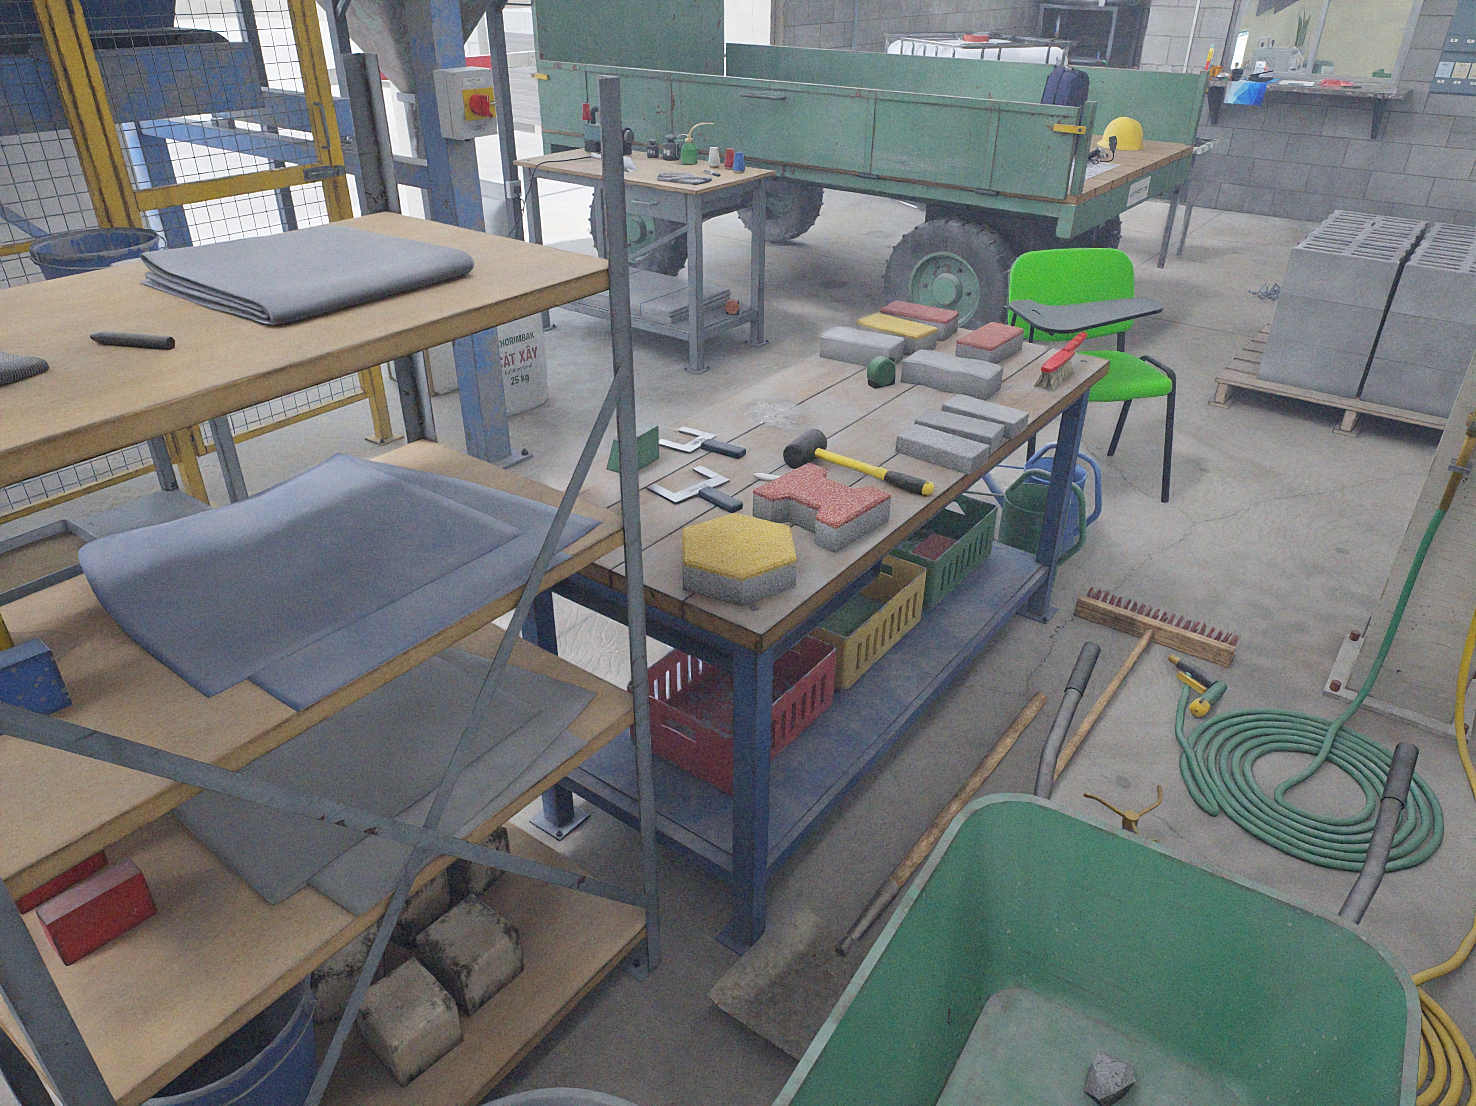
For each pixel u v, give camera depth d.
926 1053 1.394
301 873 1.360
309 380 1.017
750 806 1.864
